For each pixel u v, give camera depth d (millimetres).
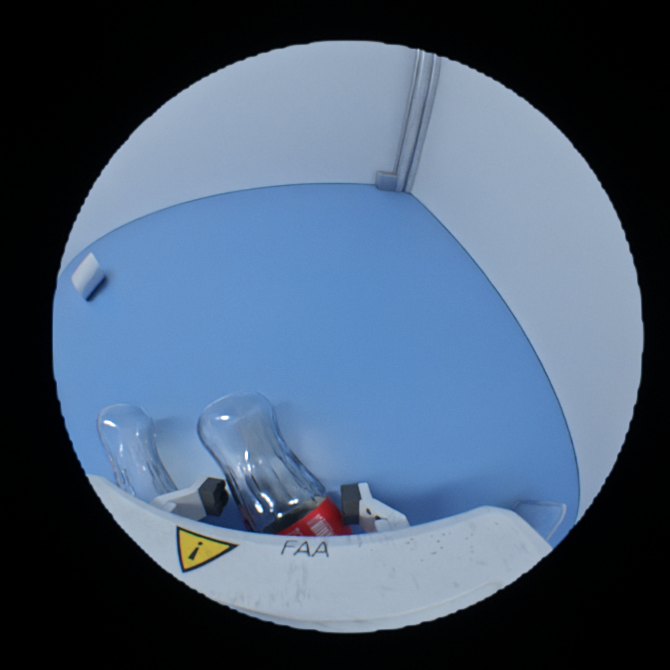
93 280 187
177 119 191
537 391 183
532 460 142
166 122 180
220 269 237
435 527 58
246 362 175
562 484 122
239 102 221
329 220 316
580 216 116
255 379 168
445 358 196
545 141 108
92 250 272
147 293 208
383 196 399
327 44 120
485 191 238
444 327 217
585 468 116
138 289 210
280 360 180
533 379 191
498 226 236
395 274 255
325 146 347
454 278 266
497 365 197
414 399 172
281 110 263
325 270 247
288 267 245
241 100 219
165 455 122
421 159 358
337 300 222
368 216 336
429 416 164
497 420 164
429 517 120
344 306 219
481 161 223
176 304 202
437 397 174
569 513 96
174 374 160
